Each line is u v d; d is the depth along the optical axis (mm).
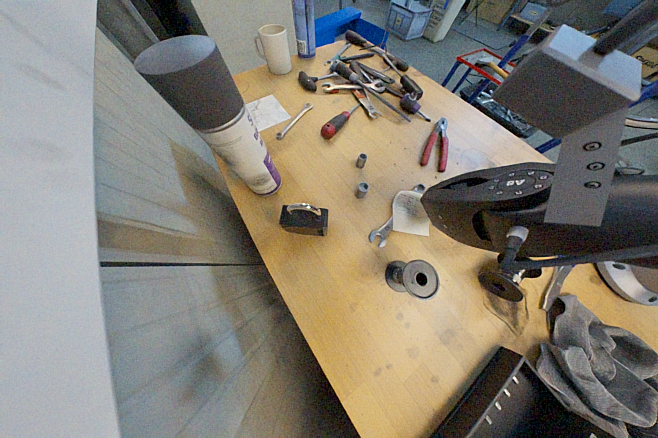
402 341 202
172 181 377
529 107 68
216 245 401
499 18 2672
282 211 209
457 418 163
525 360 172
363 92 410
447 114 382
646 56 1793
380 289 228
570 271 230
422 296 172
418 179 303
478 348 198
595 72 51
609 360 167
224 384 206
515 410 168
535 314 213
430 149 316
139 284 185
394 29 2344
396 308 218
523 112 71
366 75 428
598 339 184
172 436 131
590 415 155
